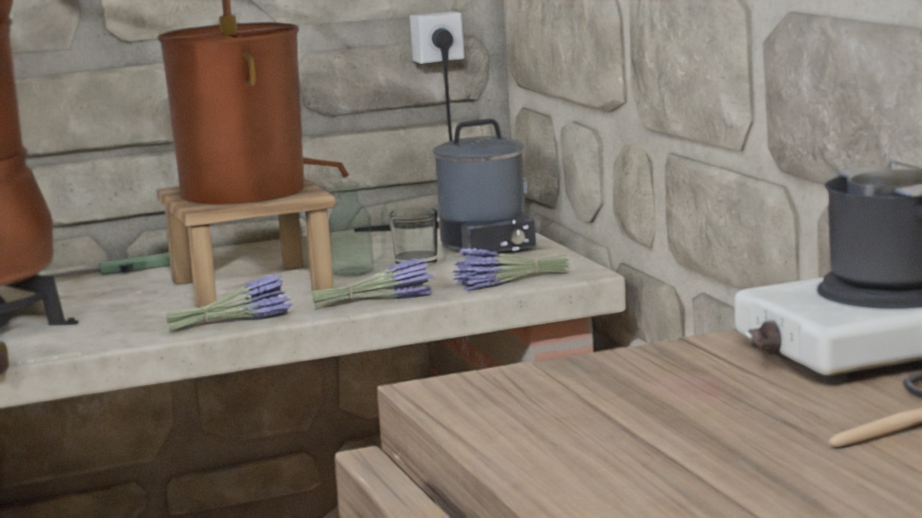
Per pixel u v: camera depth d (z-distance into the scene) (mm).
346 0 3328
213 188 2885
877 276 1866
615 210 3053
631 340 3090
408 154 3420
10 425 3274
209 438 3421
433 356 3476
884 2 2230
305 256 3208
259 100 2855
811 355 1824
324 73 3340
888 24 2227
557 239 3315
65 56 3191
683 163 2780
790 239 2507
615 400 1823
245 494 3451
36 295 2817
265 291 2814
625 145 3004
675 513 1524
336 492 3529
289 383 3437
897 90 2197
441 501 1750
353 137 3377
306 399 3456
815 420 1731
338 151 3372
